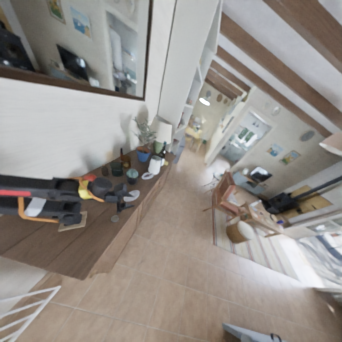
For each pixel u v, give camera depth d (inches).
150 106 40.19
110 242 18.96
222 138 124.00
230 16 49.05
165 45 32.20
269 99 92.91
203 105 203.16
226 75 101.34
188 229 64.66
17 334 23.24
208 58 52.07
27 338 24.52
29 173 16.59
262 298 55.70
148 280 40.66
